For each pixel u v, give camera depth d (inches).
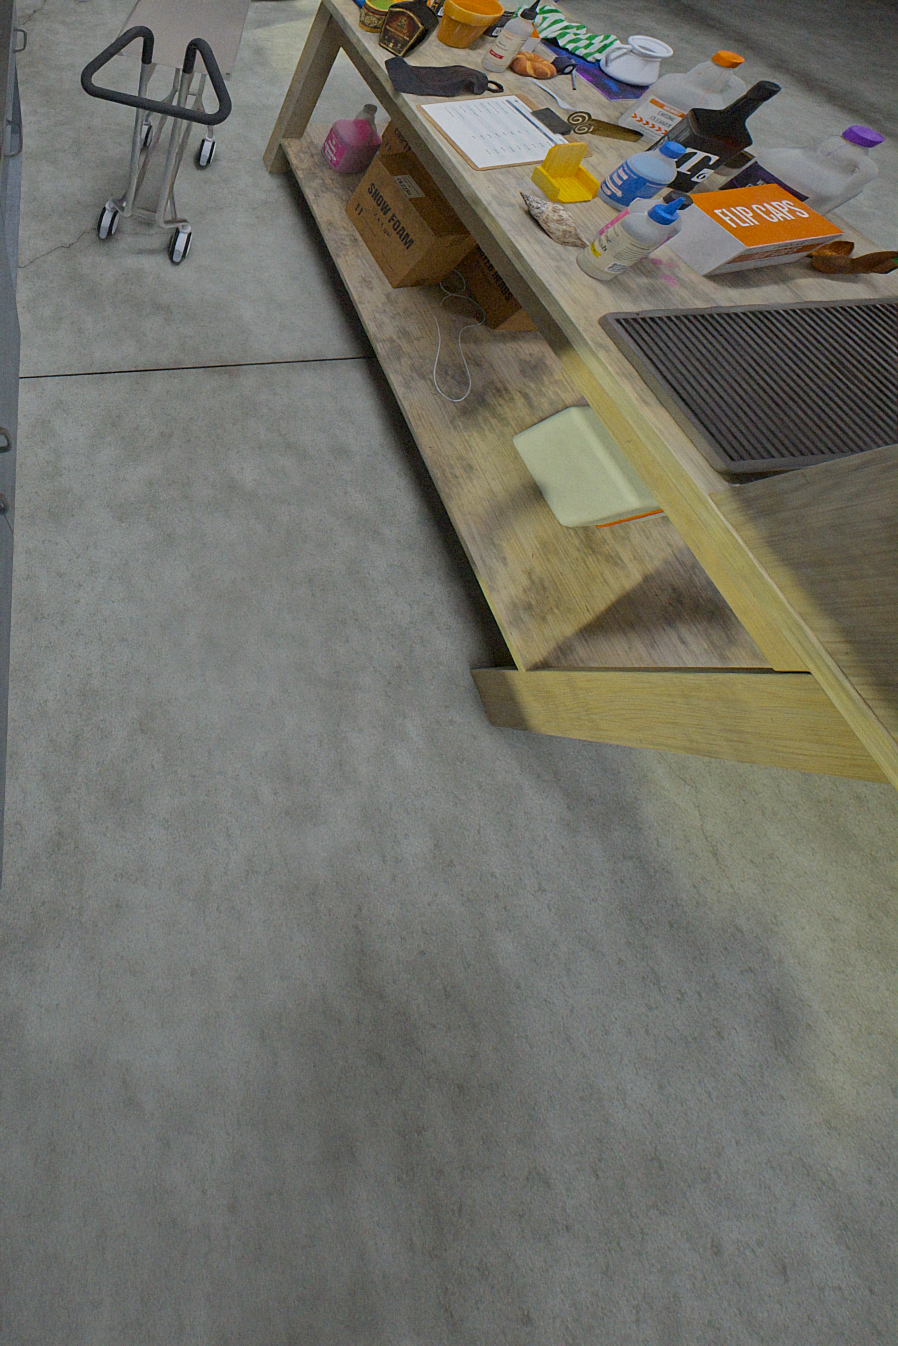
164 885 40.25
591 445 46.51
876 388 33.23
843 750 25.22
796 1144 33.87
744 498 27.89
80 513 56.91
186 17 63.48
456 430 55.82
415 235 62.75
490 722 46.70
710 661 43.63
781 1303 30.61
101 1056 35.39
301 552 54.97
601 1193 32.66
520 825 42.69
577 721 38.56
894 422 31.74
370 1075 35.15
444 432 55.65
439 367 60.57
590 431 46.90
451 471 53.07
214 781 43.93
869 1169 33.37
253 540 55.59
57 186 89.73
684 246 40.45
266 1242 31.44
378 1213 32.09
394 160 68.01
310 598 52.38
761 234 37.74
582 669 39.33
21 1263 30.87
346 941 38.72
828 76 118.26
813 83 116.22
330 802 43.29
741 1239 31.82
